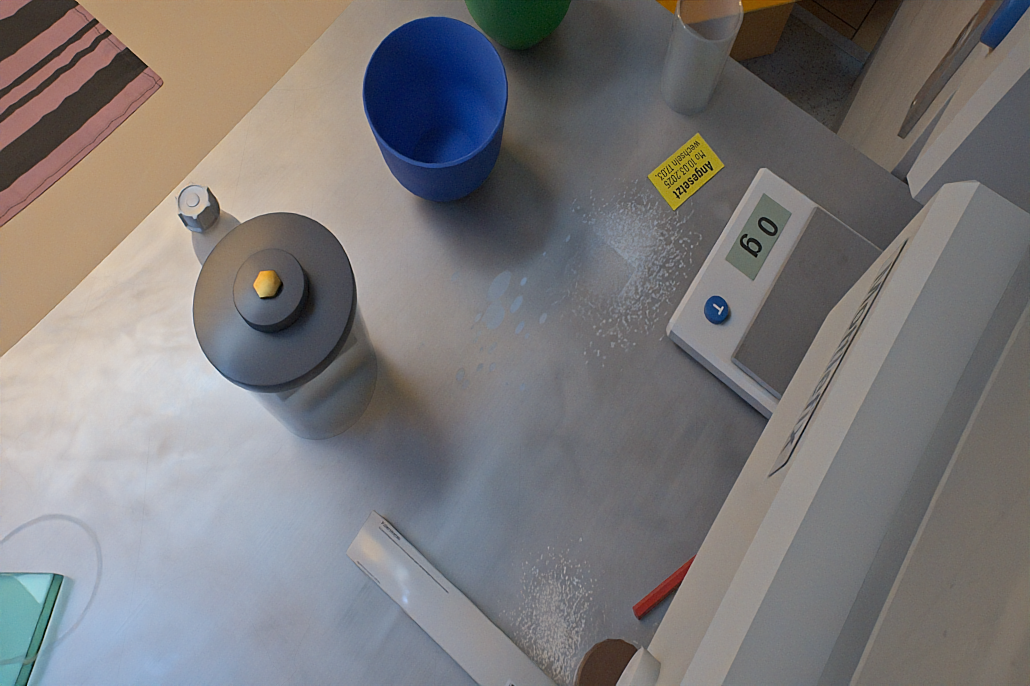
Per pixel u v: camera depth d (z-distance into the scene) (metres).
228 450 0.508
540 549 0.493
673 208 0.583
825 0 1.835
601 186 0.589
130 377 0.523
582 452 0.516
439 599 0.466
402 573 0.471
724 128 0.610
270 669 0.465
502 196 0.583
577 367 0.537
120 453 0.506
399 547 0.476
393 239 0.566
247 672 0.464
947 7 0.809
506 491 0.505
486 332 0.543
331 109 0.603
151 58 0.768
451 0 0.645
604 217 0.579
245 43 0.780
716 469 0.515
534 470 0.510
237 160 0.584
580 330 0.546
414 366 0.533
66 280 0.685
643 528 0.500
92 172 0.722
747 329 0.520
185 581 0.480
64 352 0.528
